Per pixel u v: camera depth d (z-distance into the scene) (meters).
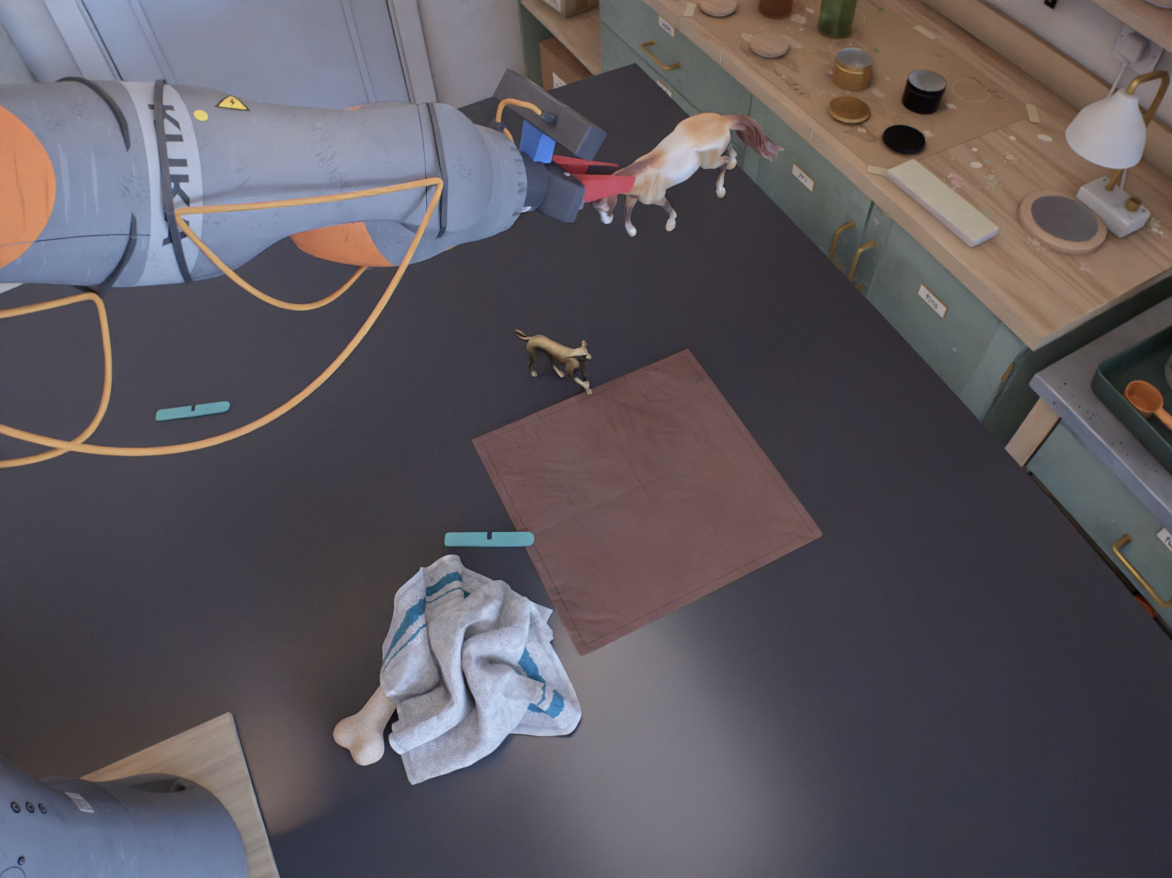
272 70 2.337
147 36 2.083
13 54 1.867
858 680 0.877
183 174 0.487
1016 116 1.415
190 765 0.844
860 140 1.386
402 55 2.499
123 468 1.074
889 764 0.825
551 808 0.818
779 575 0.950
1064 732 0.829
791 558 0.962
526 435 1.075
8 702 0.895
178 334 1.206
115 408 1.132
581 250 1.261
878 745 0.836
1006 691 0.859
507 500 1.022
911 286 1.374
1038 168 1.335
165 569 0.987
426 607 0.904
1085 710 0.840
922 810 0.797
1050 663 0.872
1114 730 0.826
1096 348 1.190
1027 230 1.246
